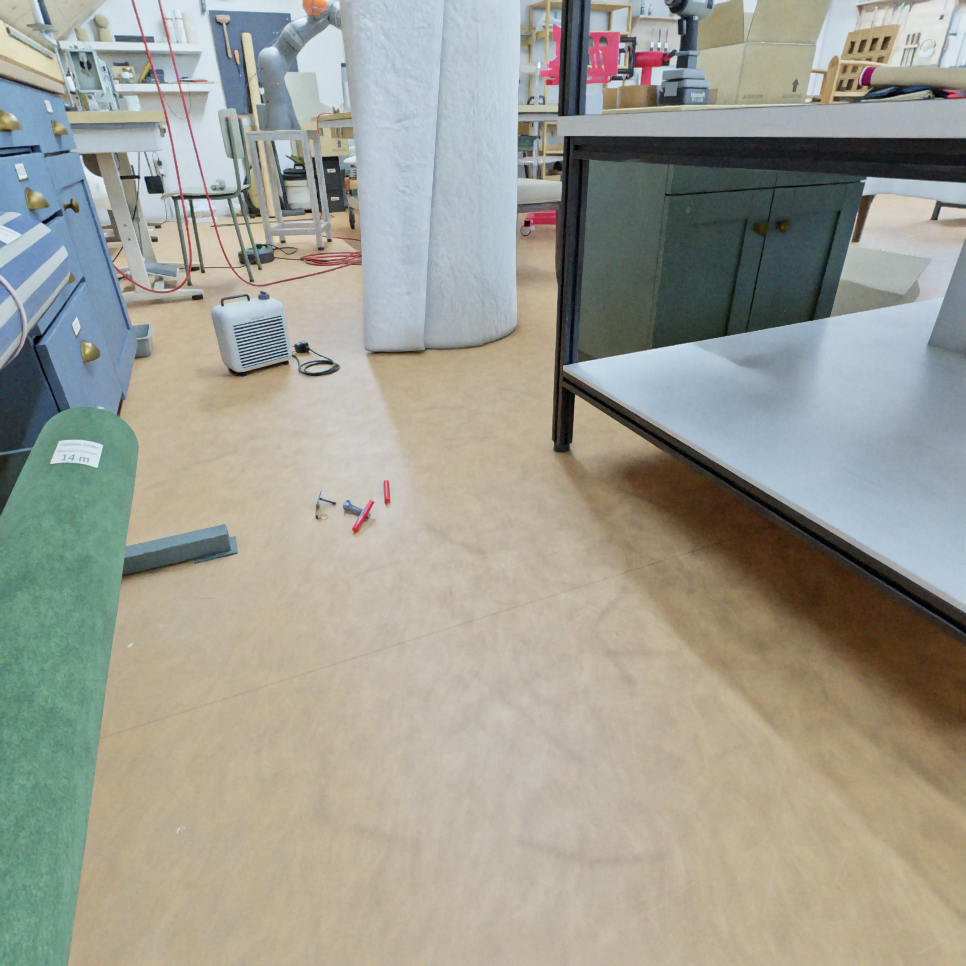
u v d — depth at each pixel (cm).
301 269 363.3
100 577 62.7
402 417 174.3
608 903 64.6
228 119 296.6
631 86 152.2
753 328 178.8
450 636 99.0
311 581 111.7
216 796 75.9
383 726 84.3
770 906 64.1
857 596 105.3
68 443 80.7
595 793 75.3
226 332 197.4
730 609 103.1
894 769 77.2
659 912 63.8
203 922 63.8
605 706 86.5
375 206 197.5
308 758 80.2
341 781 77.3
